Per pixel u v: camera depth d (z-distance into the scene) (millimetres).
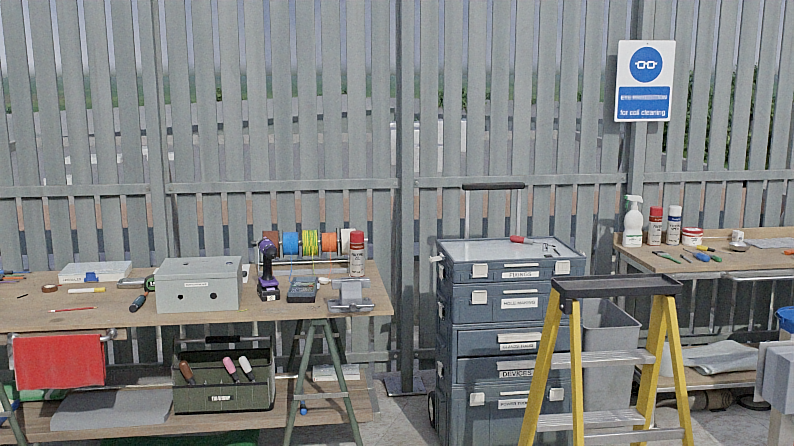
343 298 2730
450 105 3725
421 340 3968
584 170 3891
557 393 3116
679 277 3428
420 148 3750
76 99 3483
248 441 3256
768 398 1742
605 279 2385
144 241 3663
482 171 3818
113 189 3562
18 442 2767
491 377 3074
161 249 3592
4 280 3205
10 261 3597
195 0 3462
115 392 3143
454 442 3117
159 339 4723
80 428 2902
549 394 3129
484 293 2979
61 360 2624
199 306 2794
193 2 3463
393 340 4682
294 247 3304
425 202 3812
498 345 3049
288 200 3716
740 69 3889
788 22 3871
